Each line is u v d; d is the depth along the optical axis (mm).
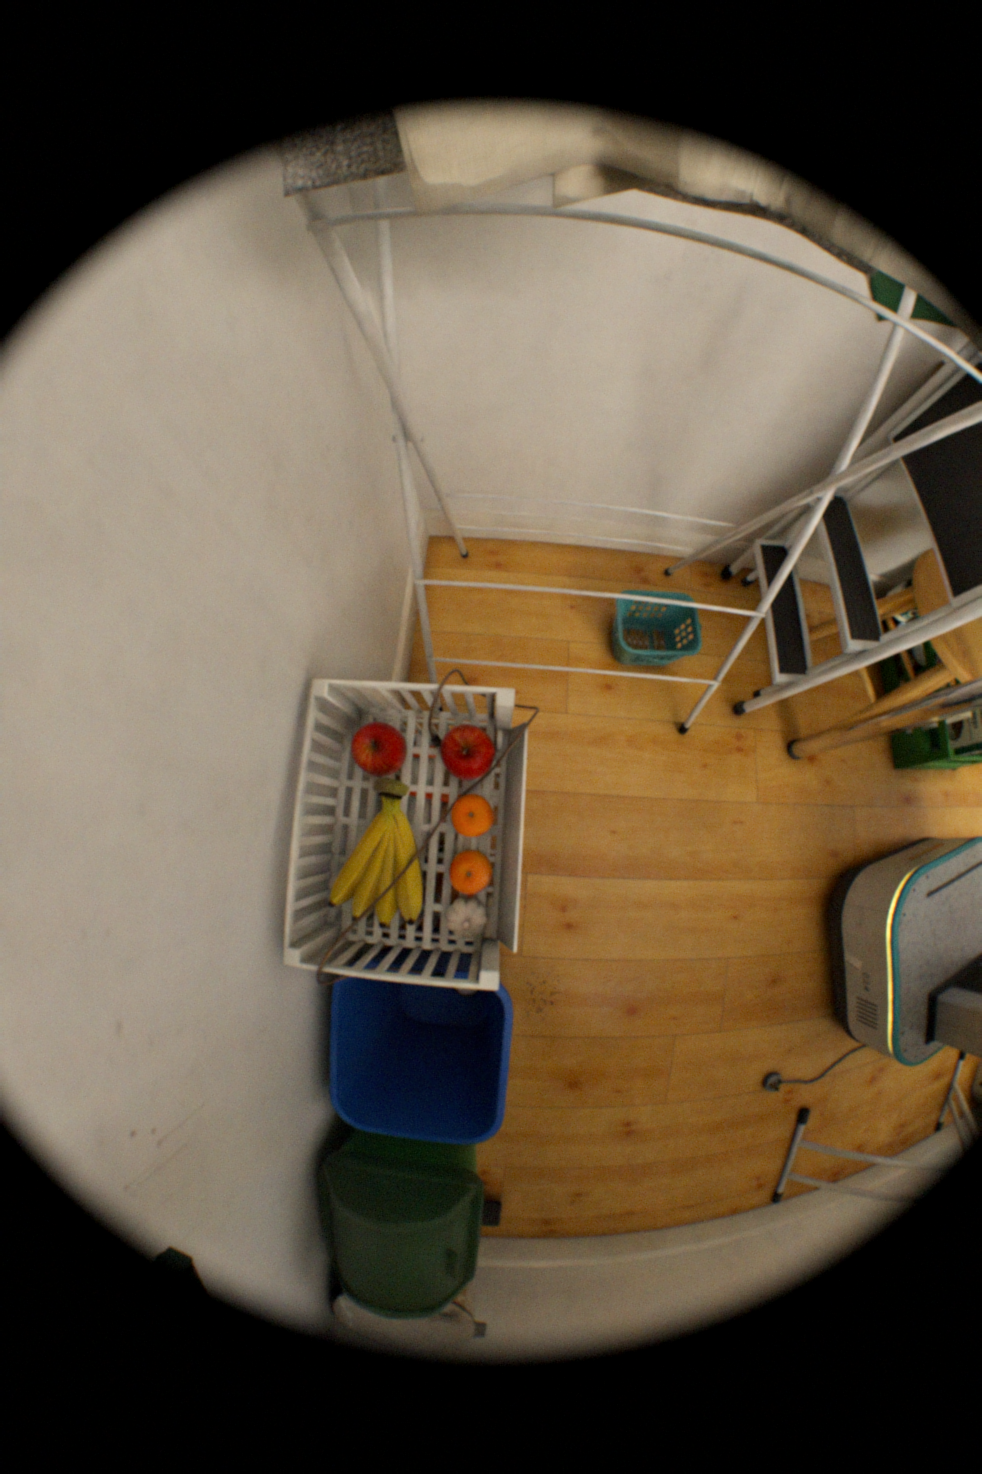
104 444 175
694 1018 848
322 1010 586
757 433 669
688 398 630
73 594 182
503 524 1042
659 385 616
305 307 338
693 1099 802
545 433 761
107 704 220
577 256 413
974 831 920
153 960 254
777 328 450
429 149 53
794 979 859
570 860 930
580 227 367
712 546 791
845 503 671
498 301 498
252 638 385
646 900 909
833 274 322
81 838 199
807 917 891
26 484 131
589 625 1047
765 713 999
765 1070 810
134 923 240
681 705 1003
